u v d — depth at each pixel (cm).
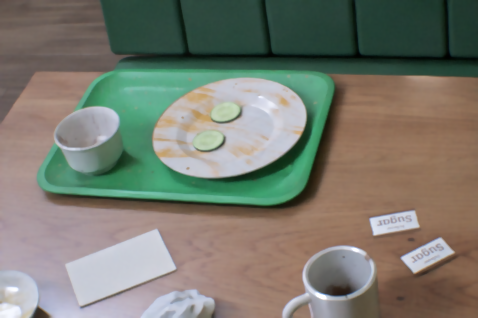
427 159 131.1
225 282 120.2
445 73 192.2
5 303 122.6
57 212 136.2
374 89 145.4
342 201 127.8
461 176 127.3
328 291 111.6
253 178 134.0
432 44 193.3
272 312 115.0
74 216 134.9
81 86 160.1
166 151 139.0
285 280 118.7
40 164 145.6
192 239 127.2
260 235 125.6
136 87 156.2
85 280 124.2
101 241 129.9
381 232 121.9
